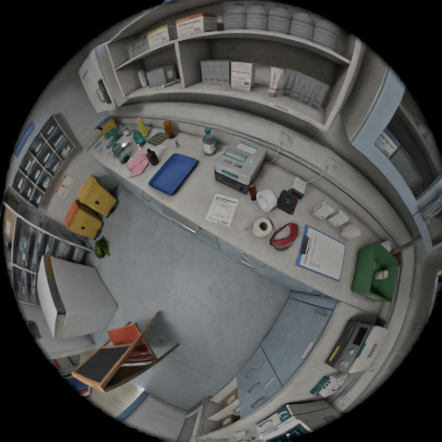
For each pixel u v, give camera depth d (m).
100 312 0.909
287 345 0.715
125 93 0.490
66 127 0.554
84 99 0.543
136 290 1.351
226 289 1.389
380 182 0.408
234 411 0.407
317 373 0.348
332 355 0.367
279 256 0.632
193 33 0.156
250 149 0.668
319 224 0.687
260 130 0.644
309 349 0.500
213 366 1.030
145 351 0.724
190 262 1.492
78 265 1.043
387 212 0.447
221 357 1.084
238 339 1.175
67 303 0.510
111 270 1.419
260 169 0.768
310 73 0.256
